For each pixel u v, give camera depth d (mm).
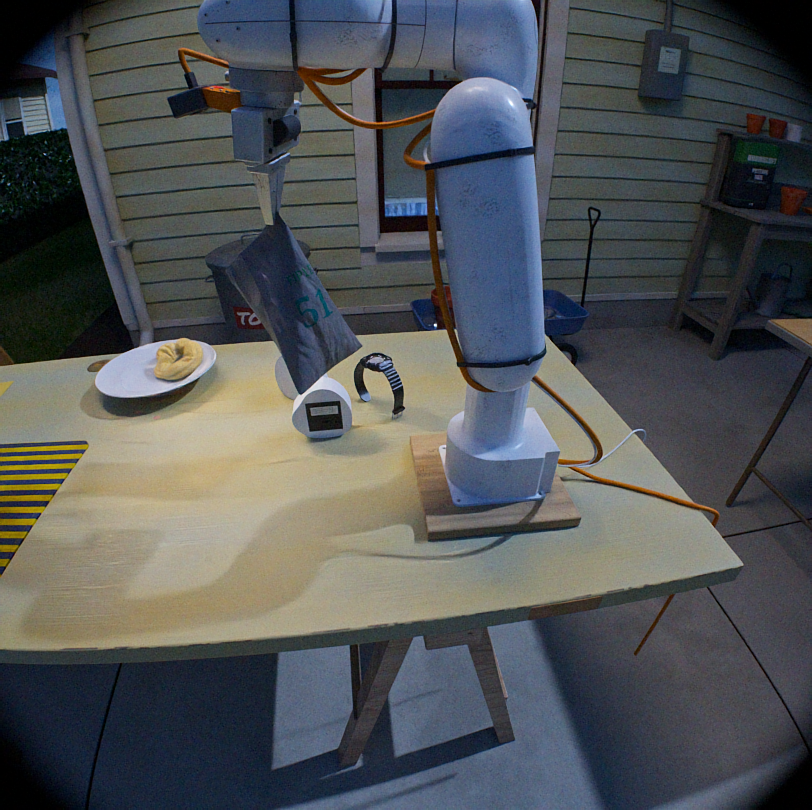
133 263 2280
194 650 477
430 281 2621
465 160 329
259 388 905
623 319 2928
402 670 1175
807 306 2803
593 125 2240
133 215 2192
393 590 529
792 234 2193
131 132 1980
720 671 1128
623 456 724
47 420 819
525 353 412
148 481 682
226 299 2057
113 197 2070
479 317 397
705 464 1834
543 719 1062
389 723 1063
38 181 5554
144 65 1824
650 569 544
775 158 2163
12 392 908
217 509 635
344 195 2298
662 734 1010
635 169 2396
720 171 2350
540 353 419
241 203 2247
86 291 3709
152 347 984
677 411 2158
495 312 389
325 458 726
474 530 586
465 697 1114
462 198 346
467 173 334
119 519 617
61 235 5809
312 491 665
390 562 561
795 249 2794
